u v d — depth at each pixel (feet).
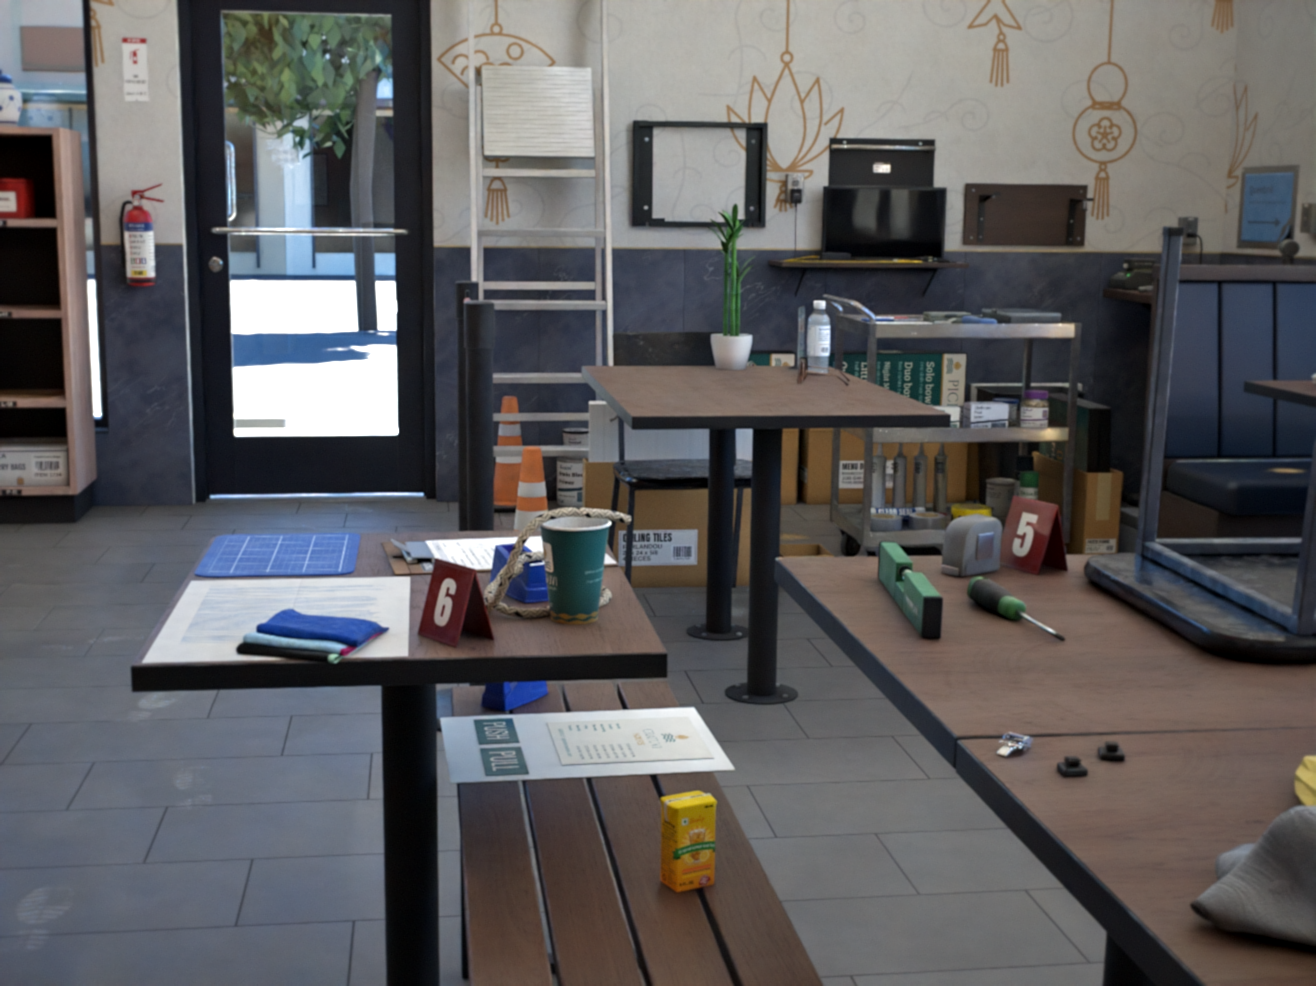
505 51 22.233
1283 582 6.713
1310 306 17.618
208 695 13.920
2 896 9.855
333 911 9.699
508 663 6.343
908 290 23.501
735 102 22.761
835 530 21.387
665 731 8.288
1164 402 7.060
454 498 23.135
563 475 22.755
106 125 21.712
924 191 23.051
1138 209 23.794
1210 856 4.094
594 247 22.794
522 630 6.722
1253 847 3.739
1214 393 17.493
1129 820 4.330
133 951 9.152
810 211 23.159
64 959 9.046
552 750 7.991
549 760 7.846
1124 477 24.424
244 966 8.988
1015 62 23.189
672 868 6.373
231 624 6.761
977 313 23.695
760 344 23.347
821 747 12.756
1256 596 6.196
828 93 22.912
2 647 15.340
